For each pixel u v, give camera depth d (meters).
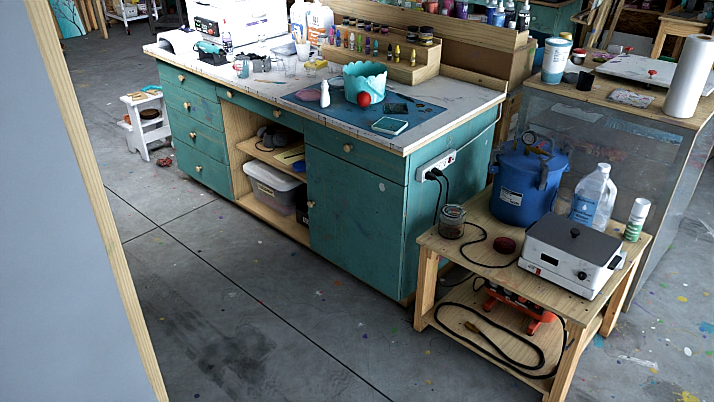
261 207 2.917
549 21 4.328
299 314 2.368
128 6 6.322
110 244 0.972
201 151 2.979
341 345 2.216
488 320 2.188
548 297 1.745
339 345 2.216
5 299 0.849
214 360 2.149
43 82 0.773
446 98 2.214
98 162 3.567
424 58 2.355
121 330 1.049
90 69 5.171
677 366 2.126
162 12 6.688
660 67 2.264
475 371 2.104
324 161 2.243
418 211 2.123
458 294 2.335
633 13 4.498
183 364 2.132
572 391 2.025
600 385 2.048
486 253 1.942
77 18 6.125
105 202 0.933
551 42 2.136
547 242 1.745
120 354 1.070
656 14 4.267
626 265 1.885
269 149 2.779
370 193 2.123
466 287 2.373
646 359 2.156
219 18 2.758
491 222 2.109
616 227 2.081
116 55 5.547
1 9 0.703
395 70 2.362
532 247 1.790
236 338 2.248
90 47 5.786
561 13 4.326
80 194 0.877
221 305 2.416
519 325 2.179
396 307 2.406
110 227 0.959
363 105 2.088
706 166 3.529
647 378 2.076
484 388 2.036
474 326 2.148
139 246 2.787
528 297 1.755
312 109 2.108
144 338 1.117
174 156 3.641
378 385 2.047
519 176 1.965
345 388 2.035
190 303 2.427
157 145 3.782
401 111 2.094
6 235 0.813
